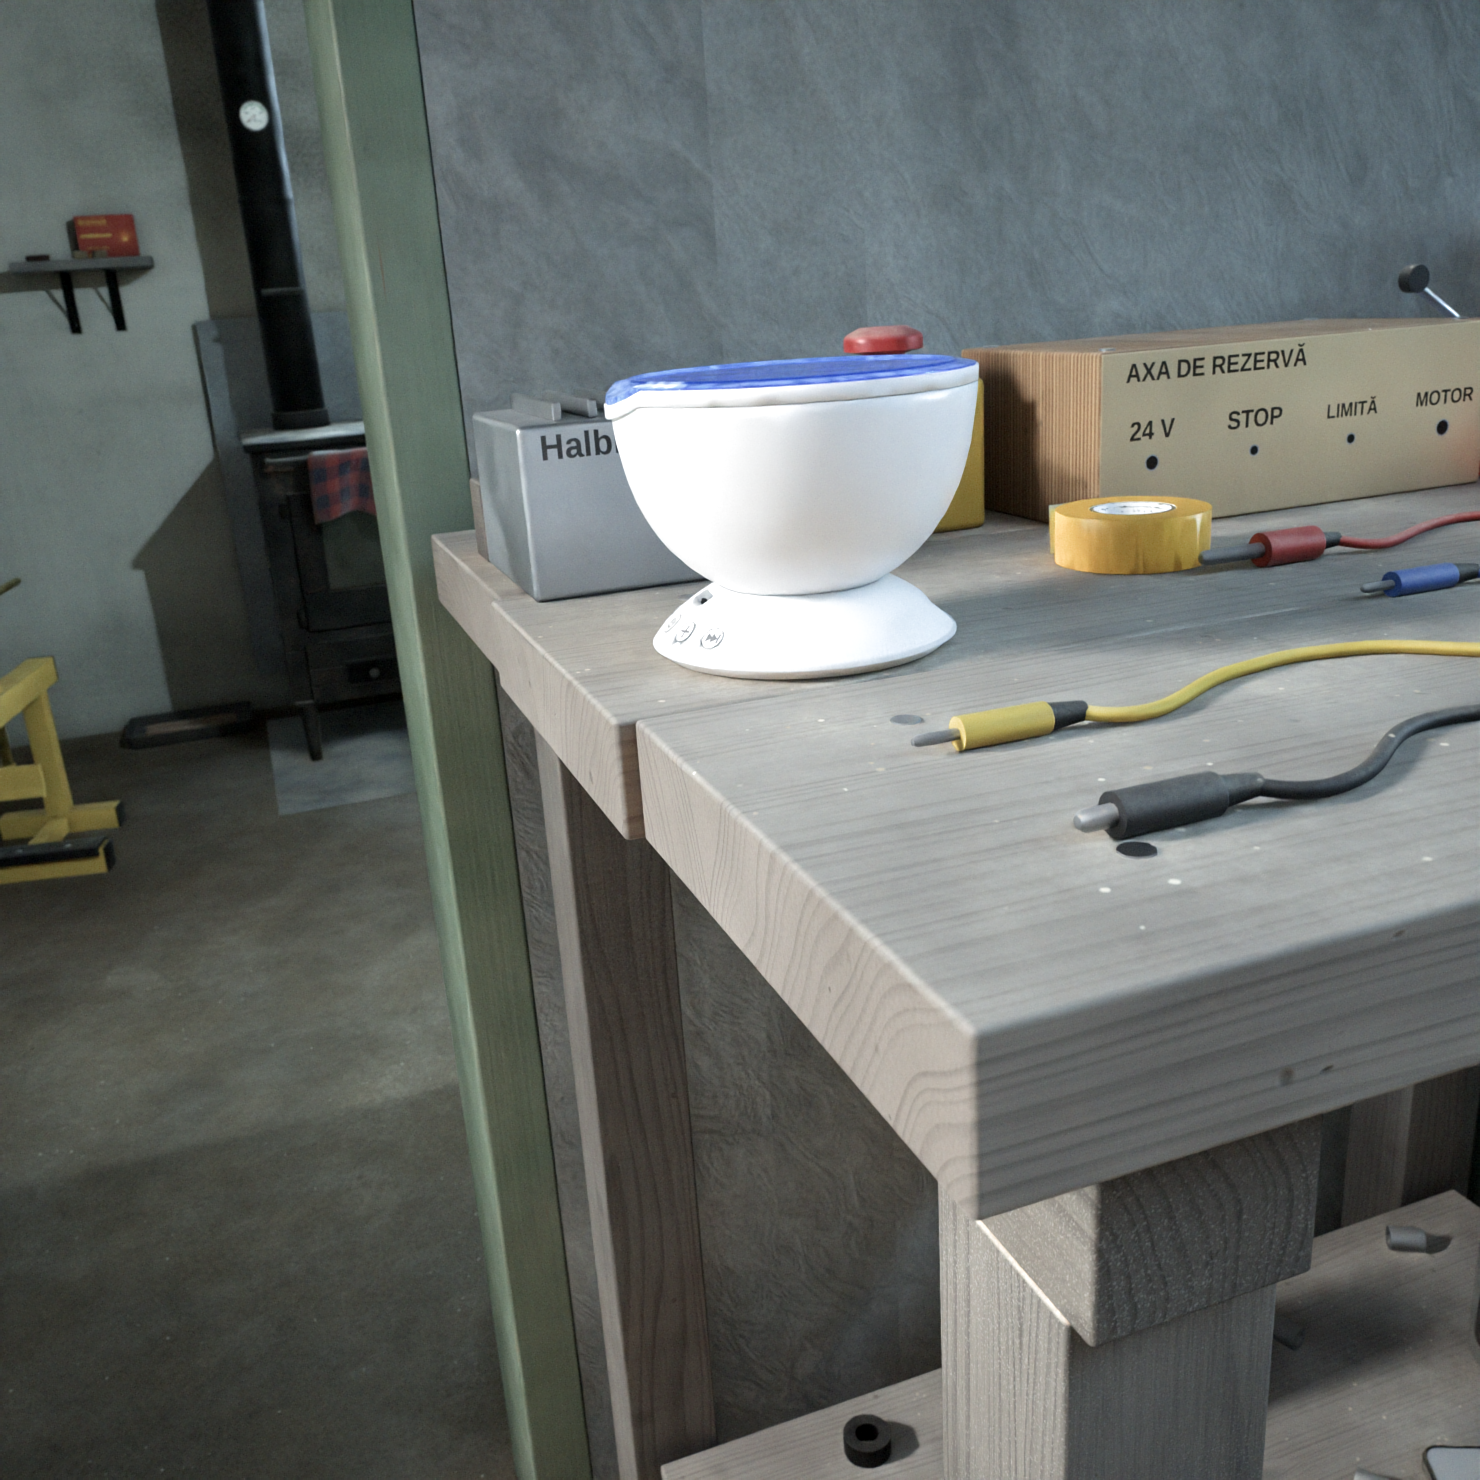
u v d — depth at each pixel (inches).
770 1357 42.47
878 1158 41.80
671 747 15.22
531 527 22.60
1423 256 39.72
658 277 32.19
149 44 123.77
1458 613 18.56
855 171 33.15
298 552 118.26
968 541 25.91
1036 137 34.54
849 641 17.38
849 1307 43.04
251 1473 48.02
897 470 16.51
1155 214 36.31
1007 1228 12.61
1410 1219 42.85
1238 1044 9.99
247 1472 48.07
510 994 35.94
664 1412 35.79
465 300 30.83
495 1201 37.60
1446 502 26.60
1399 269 39.55
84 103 123.27
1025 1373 12.76
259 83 117.70
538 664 20.24
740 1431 42.87
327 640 121.71
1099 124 35.04
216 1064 74.81
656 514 17.59
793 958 12.24
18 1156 67.60
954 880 11.38
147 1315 56.08
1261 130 36.73
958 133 33.80
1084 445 25.46
